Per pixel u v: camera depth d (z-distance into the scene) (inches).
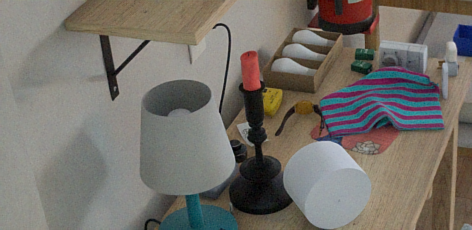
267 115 80.47
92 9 58.34
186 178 61.86
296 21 97.35
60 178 59.74
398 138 76.48
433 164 73.06
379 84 82.43
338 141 76.82
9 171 32.34
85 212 63.24
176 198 76.39
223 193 72.54
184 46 73.82
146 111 61.04
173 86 64.38
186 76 74.93
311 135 77.91
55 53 57.21
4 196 32.25
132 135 67.96
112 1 59.03
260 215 69.86
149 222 72.44
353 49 89.49
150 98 63.81
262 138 68.60
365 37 116.81
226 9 57.76
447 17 148.50
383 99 80.03
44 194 58.24
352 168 65.54
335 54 87.57
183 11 56.81
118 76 64.87
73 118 60.22
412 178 71.83
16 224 33.16
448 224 92.82
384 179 72.08
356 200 67.21
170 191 62.40
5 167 32.09
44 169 57.87
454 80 83.16
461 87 82.08
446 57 84.04
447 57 83.04
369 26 98.77
